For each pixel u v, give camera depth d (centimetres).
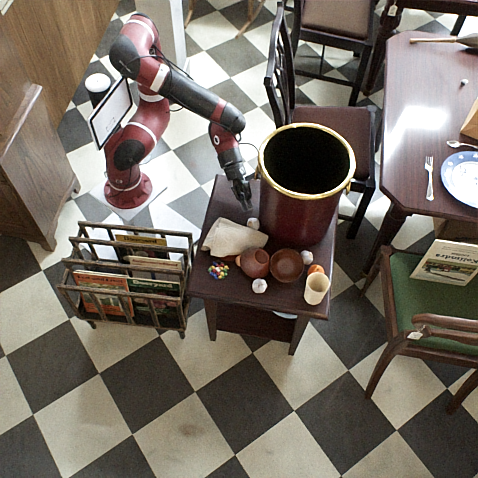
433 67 215.7
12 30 234.5
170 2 253.9
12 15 232.6
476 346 181.5
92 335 230.2
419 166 187.5
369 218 266.1
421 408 216.2
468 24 351.2
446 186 180.2
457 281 191.3
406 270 196.6
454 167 185.5
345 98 311.6
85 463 202.6
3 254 251.0
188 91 161.2
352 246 257.1
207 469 202.3
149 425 210.6
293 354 225.3
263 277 177.2
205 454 205.2
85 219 262.5
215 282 176.8
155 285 198.3
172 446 206.5
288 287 176.4
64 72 291.8
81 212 264.7
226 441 207.9
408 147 192.2
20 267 247.4
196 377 221.2
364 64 280.5
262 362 225.2
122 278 196.9
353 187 225.6
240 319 217.5
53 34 272.3
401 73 213.4
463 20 327.8
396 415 214.5
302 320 188.5
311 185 192.0
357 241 258.6
